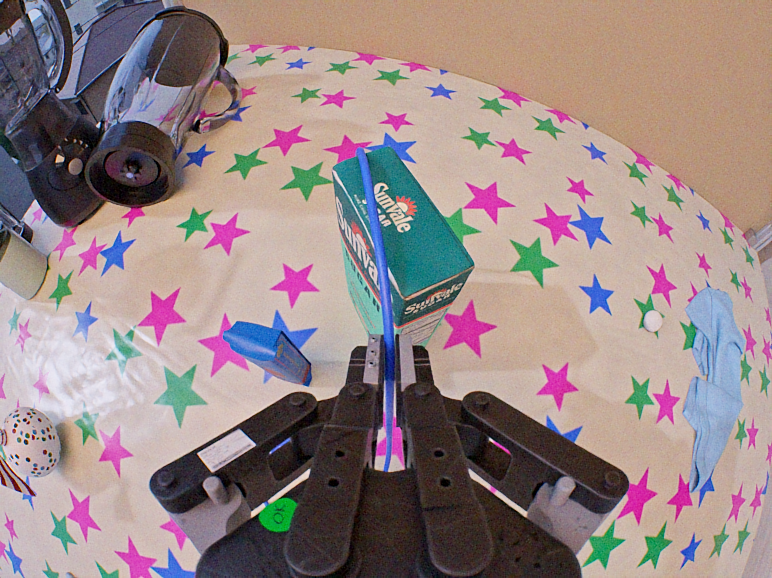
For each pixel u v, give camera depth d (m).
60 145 0.269
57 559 0.153
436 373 0.298
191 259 0.343
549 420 0.277
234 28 0.559
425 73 0.521
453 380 0.296
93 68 8.123
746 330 0.315
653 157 0.456
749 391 0.268
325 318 0.319
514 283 0.340
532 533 0.051
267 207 0.375
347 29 0.512
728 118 0.281
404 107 0.467
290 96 0.480
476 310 0.326
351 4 0.456
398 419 0.114
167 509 0.057
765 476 0.193
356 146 0.422
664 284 0.347
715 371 0.283
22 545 0.137
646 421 0.270
